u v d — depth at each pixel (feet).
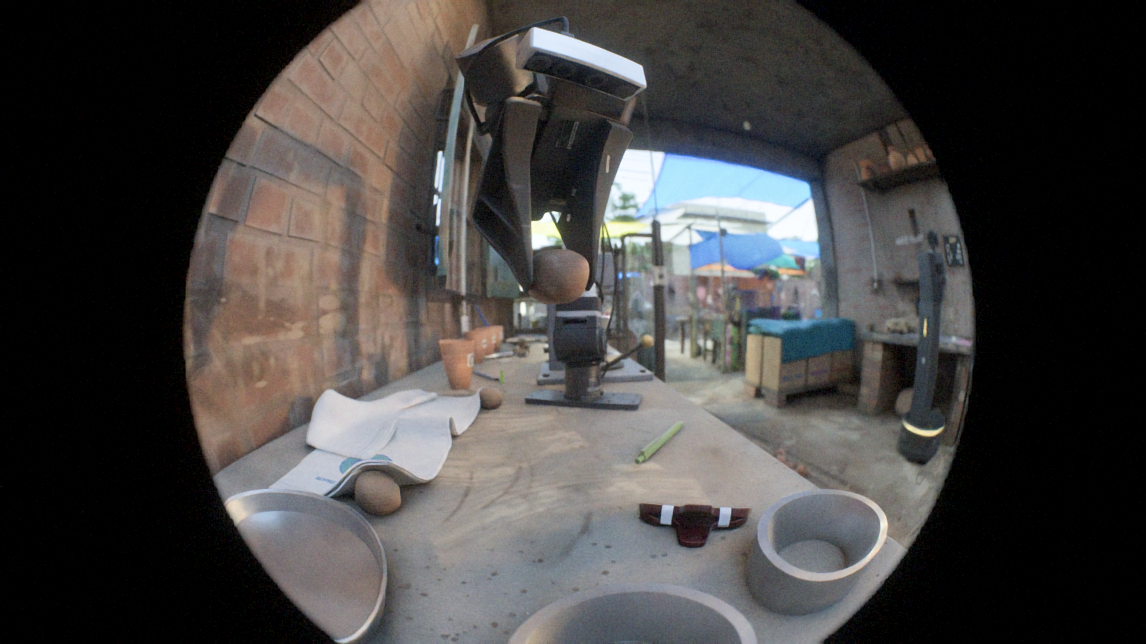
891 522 2.163
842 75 3.833
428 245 3.370
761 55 4.843
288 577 0.230
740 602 0.370
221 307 0.640
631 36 5.216
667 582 0.478
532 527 0.697
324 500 0.558
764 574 0.368
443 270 2.323
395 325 2.610
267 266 0.998
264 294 0.997
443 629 0.326
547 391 1.968
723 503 0.735
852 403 7.716
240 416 0.736
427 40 2.160
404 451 1.064
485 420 1.521
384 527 0.606
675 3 3.697
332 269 1.629
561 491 0.876
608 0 3.887
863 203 7.817
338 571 0.372
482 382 2.388
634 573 0.519
